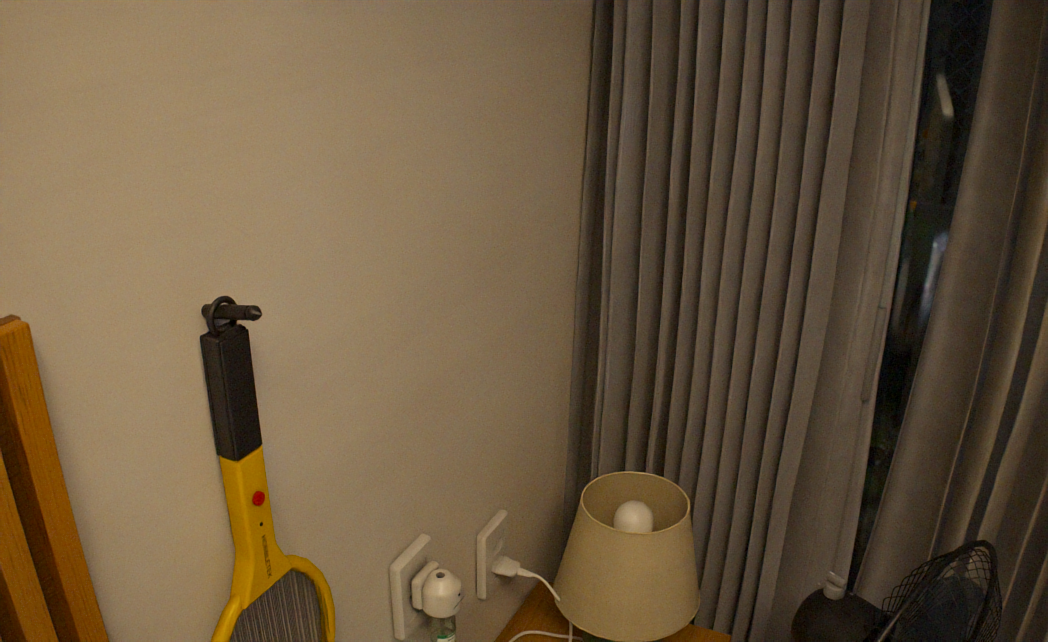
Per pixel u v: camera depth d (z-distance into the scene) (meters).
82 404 0.589
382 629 1.060
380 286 0.923
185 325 0.673
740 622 1.484
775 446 1.365
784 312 1.340
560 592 1.292
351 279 0.872
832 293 1.293
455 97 0.988
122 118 0.577
